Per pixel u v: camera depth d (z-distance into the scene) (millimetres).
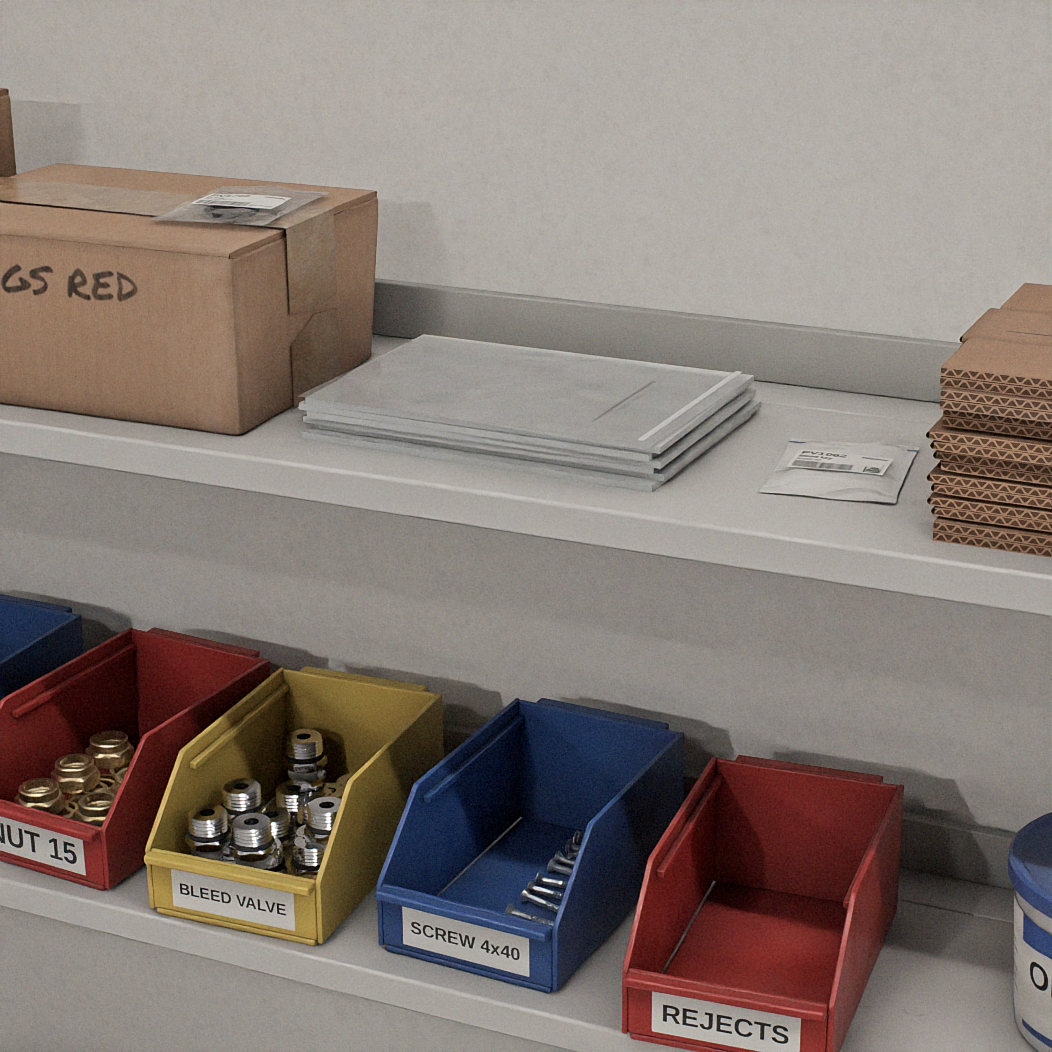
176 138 1270
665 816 1189
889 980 1106
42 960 1528
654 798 1171
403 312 1228
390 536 1296
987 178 1084
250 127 1247
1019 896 1037
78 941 1507
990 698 1172
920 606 1172
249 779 1208
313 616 1338
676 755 1190
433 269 1228
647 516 971
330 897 1138
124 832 1192
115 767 1278
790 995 1087
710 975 1104
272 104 1237
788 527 956
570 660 1272
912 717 1194
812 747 1225
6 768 1250
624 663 1258
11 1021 1560
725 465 1032
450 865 1190
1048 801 1177
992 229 1091
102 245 1070
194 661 1314
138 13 1254
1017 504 927
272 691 1267
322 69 1217
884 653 1189
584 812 1238
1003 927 1152
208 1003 1476
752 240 1145
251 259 1061
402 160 1214
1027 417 903
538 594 1267
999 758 1181
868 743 1210
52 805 1222
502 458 1033
